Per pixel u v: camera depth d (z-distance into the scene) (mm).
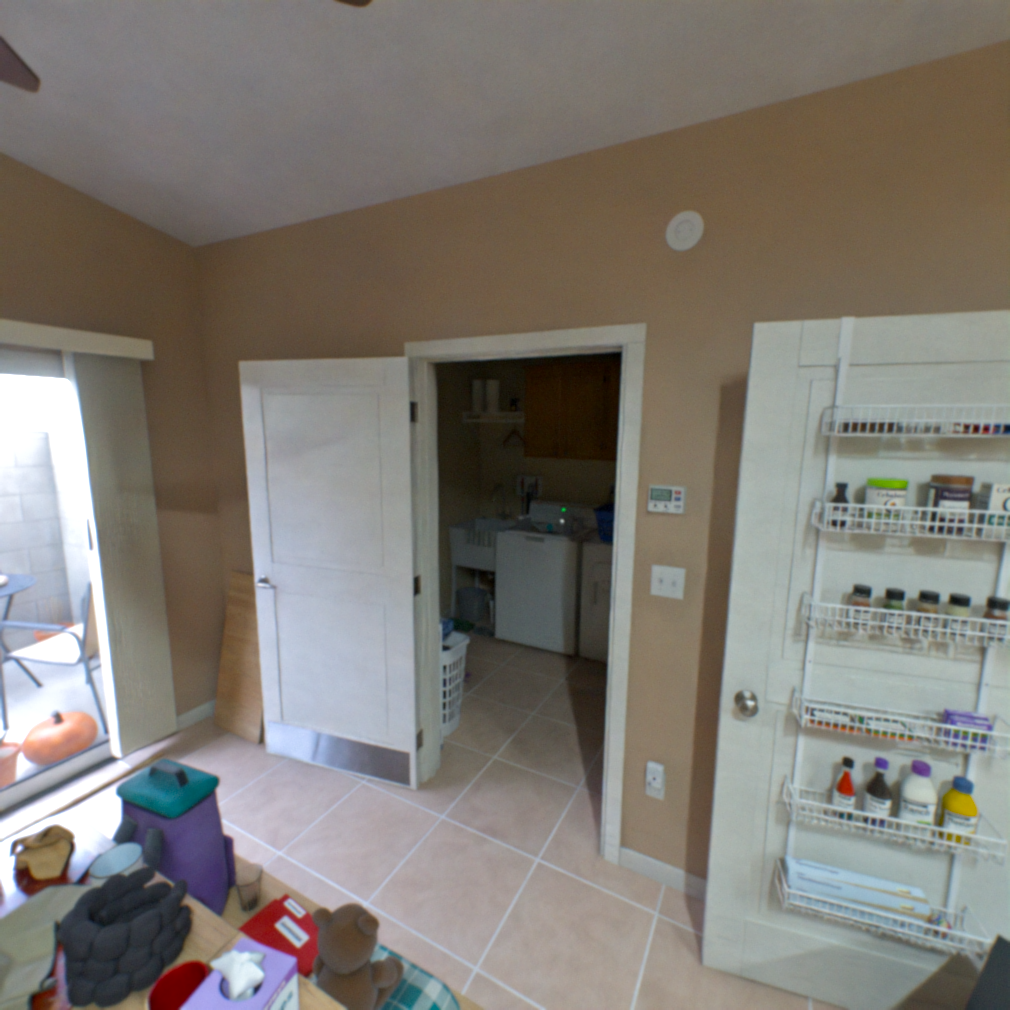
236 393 2812
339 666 2506
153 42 1511
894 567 1375
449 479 4510
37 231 2245
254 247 2589
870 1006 1571
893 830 1364
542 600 3935
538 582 3930
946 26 1257
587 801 2429
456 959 1719
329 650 2510
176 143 1949
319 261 2402
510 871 2049
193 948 1003
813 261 1512
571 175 1805
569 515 4117
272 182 2131
